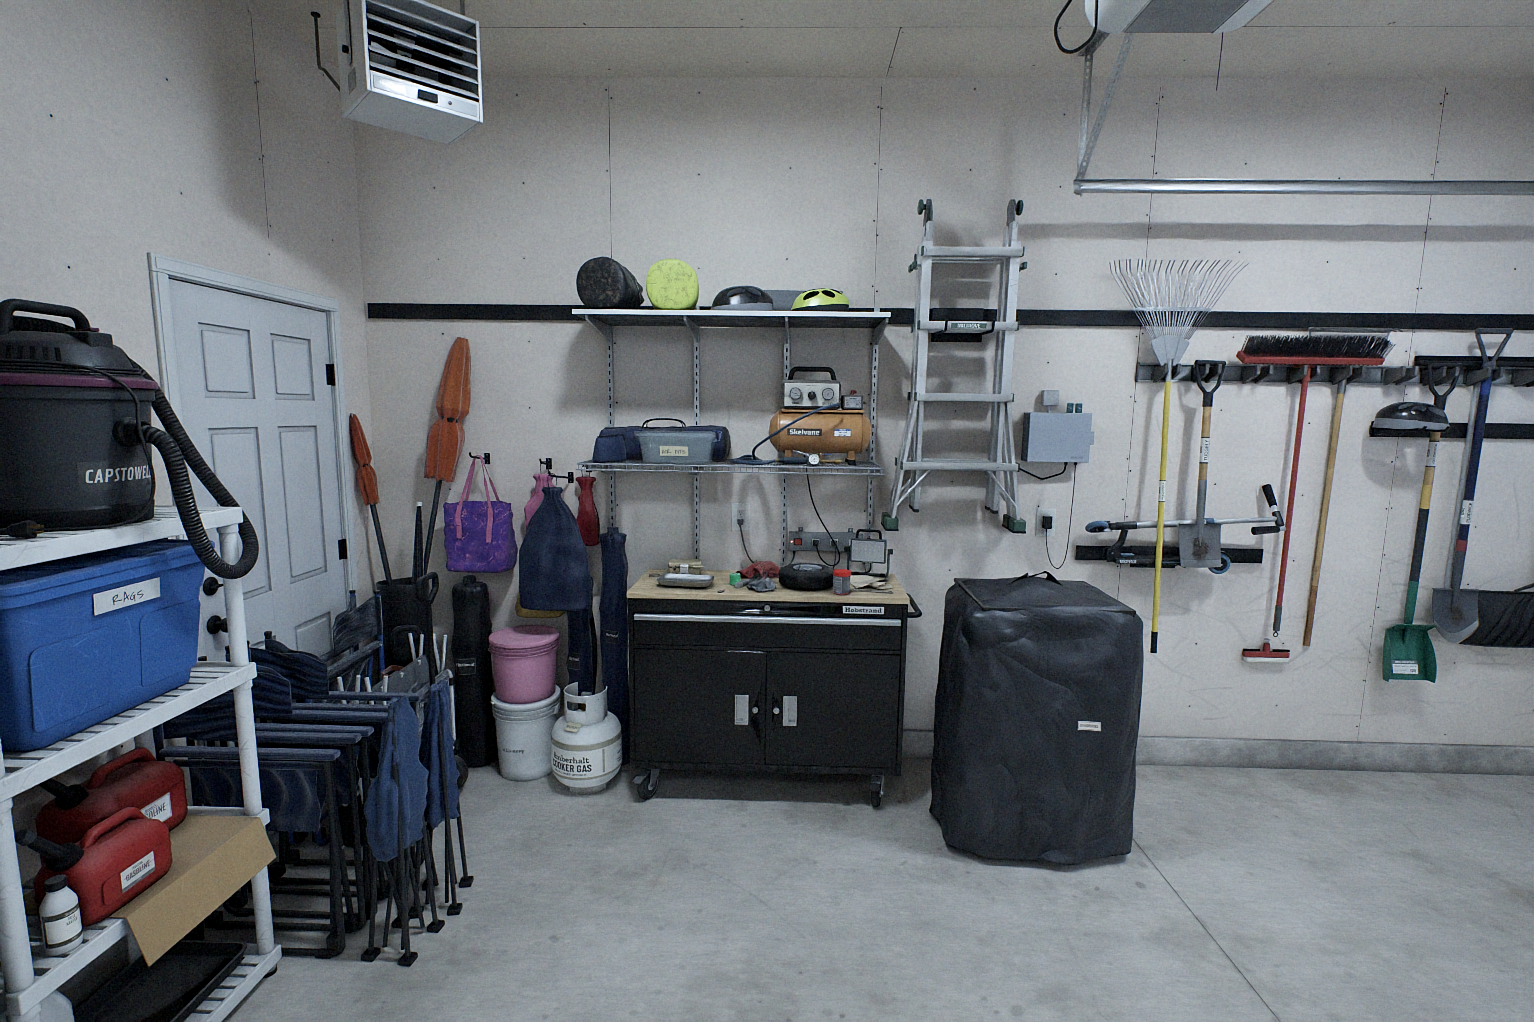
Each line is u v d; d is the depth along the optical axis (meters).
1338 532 3.410
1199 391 3.340
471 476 3.411
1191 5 1.558
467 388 3.381
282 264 2.856
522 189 3.309
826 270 3.317
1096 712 2.635
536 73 3.205
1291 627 3.480
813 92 3.213
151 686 1.785
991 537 3.465
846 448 3.176
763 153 3.255
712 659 3.047
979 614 2.656
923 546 3.481
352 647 3.156
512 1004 2.079
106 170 2.120
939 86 3.193
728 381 3.401
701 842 2.875
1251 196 3.216
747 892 2.579
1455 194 2.916
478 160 3.298
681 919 2.437
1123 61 2.610
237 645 2.022
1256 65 3.041
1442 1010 2.104
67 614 1.539
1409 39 2.818
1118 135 3.198
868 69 3.124
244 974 2.081
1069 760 2.654
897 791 3.285
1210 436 3.367
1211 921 2.463
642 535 3.517
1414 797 3.296
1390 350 3.149
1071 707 2.636
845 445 3.161
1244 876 2.709
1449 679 3.491
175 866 1.853
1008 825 2.706
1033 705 2.644
